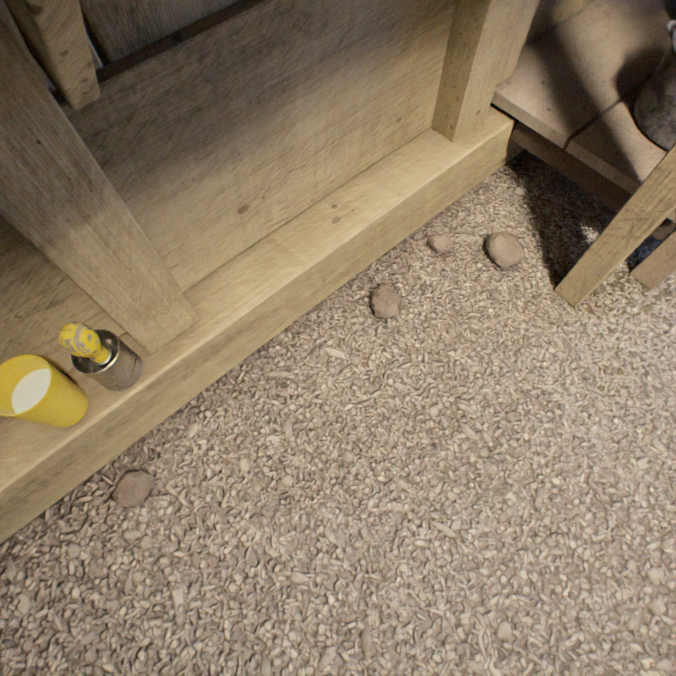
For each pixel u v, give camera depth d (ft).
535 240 2.584
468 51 1.938
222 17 1.260
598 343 2.298
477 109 2.271
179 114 1.355
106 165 1.311
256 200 1.876
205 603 1.827
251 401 2.197
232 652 1.749
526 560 1.875
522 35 2.199
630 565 1.851
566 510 1.956
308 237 2.113
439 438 2.104
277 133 1.686
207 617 1.800
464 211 2.684
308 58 1.533
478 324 2.357
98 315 1.719
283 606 1.818
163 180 1.486
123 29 1.152
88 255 1.299
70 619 1.805
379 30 1.661
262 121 1.595
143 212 1.523
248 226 1.962
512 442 2.089
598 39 2.565
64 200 1.130
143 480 1.974
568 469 2.031
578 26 2.621
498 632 1.762
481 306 2.394
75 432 1.727
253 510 1.980
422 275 2.493
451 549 1.892
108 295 1.465
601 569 1.848
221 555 1.903
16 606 1.831
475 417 2.144
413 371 2.250
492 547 1.899
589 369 2.238
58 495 1.958
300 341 2.328
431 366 2.260
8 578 1.872
